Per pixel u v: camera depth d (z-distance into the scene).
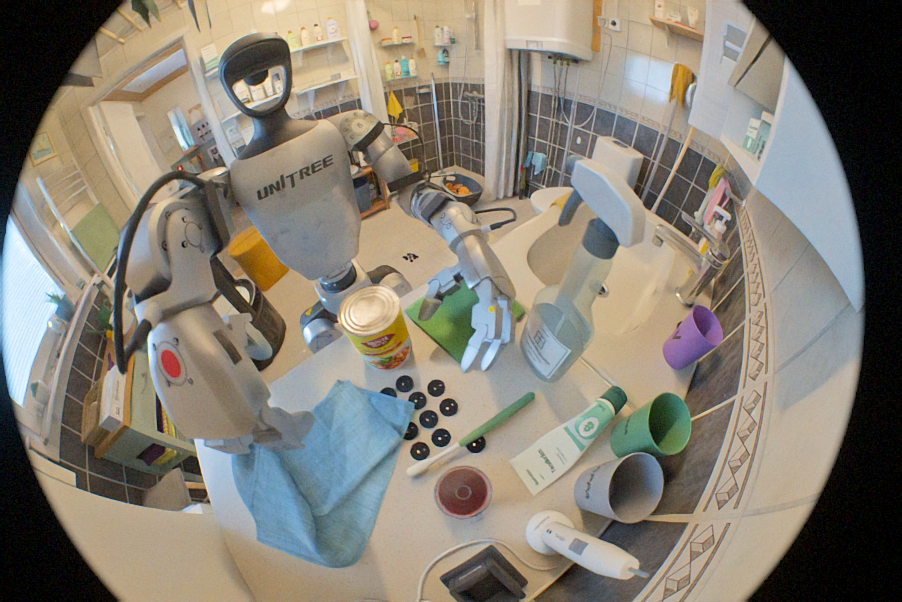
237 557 0.169
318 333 0.593
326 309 0.615
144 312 0.073
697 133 0.684
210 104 0.917
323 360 0.370
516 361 0.344
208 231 0.126
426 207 0.350
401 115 1.917
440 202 0.337
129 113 0.665
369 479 0.261
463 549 0.201
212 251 0.132
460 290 0.423
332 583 0.169
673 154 0.897
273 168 0.309
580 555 0.107
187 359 0.096
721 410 0.150
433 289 0.337
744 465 0.070
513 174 1.944
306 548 0.196
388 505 0.241
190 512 0.197
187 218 0.098
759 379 0.107
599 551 0.094
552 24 0.677
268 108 0.259
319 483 0.254
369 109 1.584
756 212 0.224
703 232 0.261
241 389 0.113
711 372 0.221
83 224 0.433
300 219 0.385
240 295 1.049
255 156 0.291
